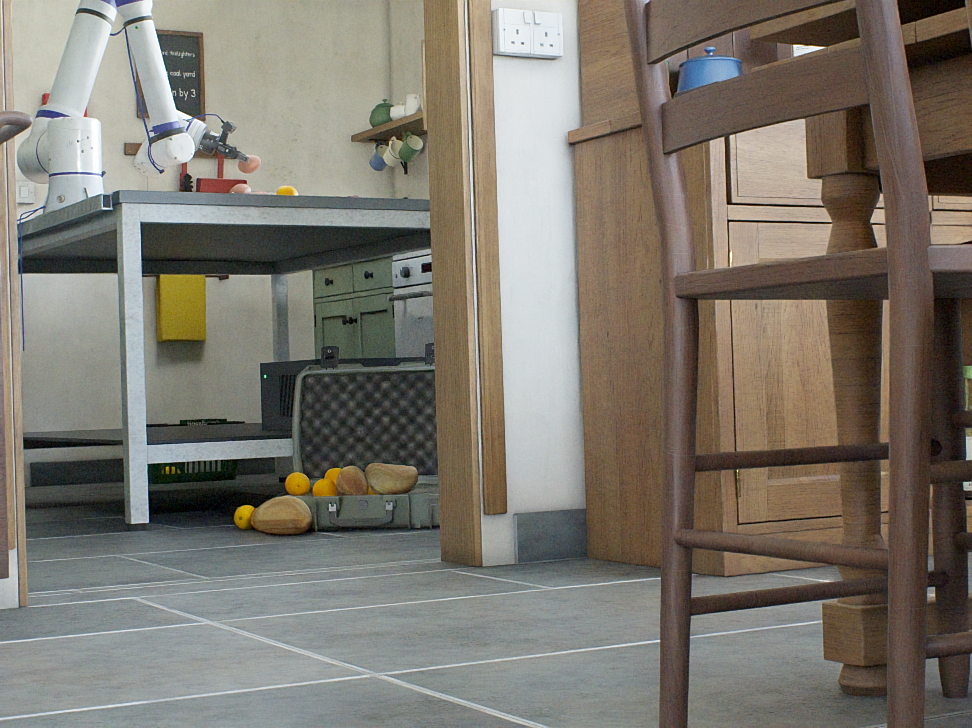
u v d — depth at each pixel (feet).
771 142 10.158
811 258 4.820
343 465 15.259
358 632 8.143
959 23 5.376
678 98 5.274
